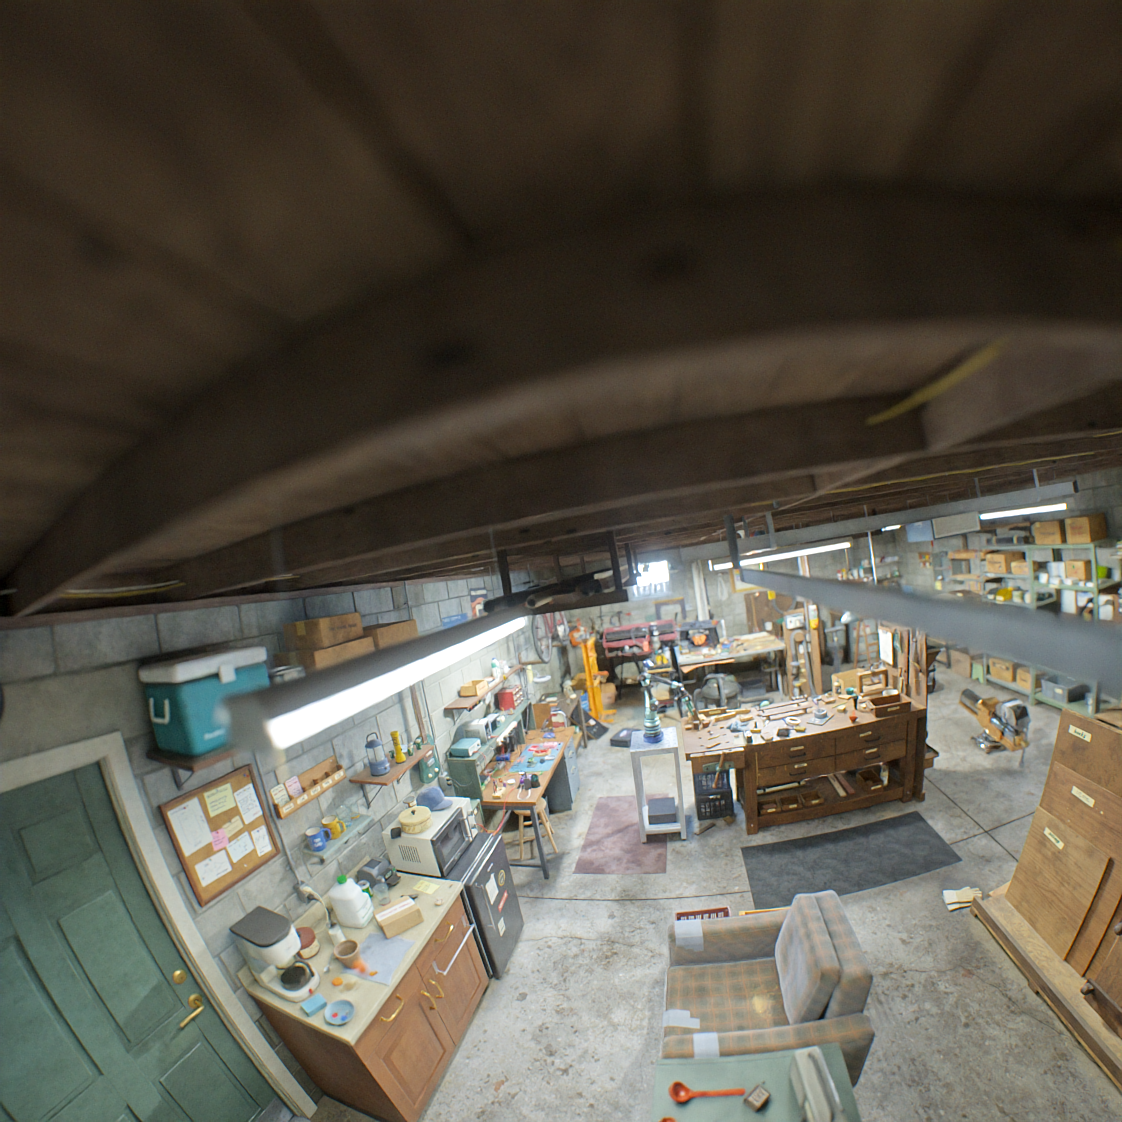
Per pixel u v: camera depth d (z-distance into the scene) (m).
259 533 1.122
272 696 0.495
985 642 0.308
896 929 1.466
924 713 2.451
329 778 1.827
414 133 0.166
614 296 0.256
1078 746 1.042
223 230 0.187
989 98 0.100
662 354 0.250
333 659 1.708
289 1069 0.935
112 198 0.121
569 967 1.921
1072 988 0.590
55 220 0.110
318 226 0.216
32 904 0.505
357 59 0.110
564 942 2.143
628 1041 1.336
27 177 0.080
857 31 0.091
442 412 0.289
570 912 2.427
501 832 3.608
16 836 0.546
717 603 7.380
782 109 0.154
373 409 0.304
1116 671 0.145
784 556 3.027
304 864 1.561
